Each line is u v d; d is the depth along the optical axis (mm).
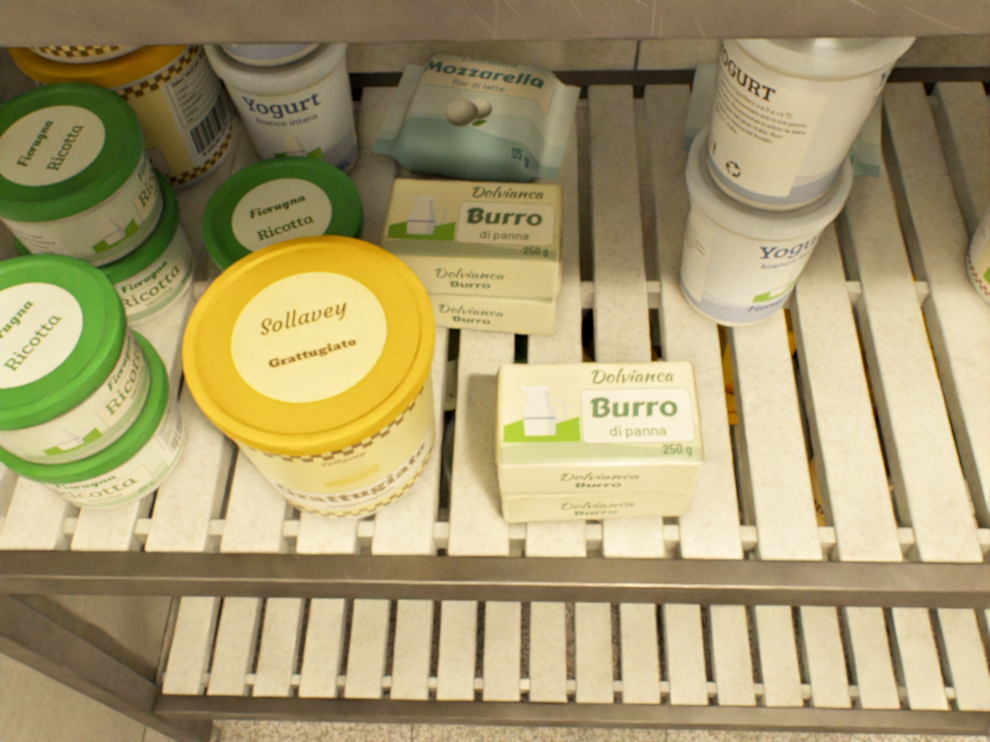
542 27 202
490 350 620
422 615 954
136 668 1039
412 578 542
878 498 557
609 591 543
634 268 651
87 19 203
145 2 199
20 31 207
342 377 469
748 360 609
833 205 522
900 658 918
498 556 549
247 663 937
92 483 532
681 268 624
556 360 615
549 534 553
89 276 498
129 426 522
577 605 954
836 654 920
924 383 596
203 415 603
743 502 1006
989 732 888
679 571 539
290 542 573
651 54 800
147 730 1060
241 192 615
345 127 668
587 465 490
